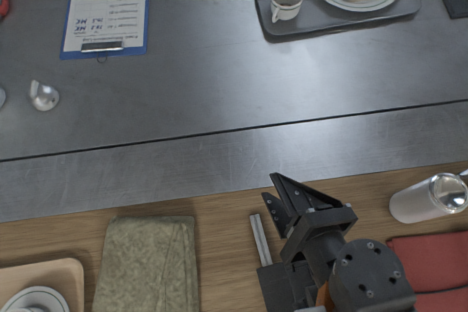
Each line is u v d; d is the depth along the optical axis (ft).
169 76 2.587
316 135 2.365
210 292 2.037
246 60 2.612
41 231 2.204
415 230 2.120
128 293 1.954
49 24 2.810
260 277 1.976
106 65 2.644
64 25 2.788
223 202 2.227
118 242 2.055
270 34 2.691
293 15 2.621
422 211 1.775
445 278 2.003
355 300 0.892
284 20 2.719
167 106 2.495
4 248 2.175
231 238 2.144
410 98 2.445
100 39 2.719
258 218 2.116
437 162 2.264
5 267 2.133
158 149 2.372
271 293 1.943
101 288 1.995
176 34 2.725
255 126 2.421
